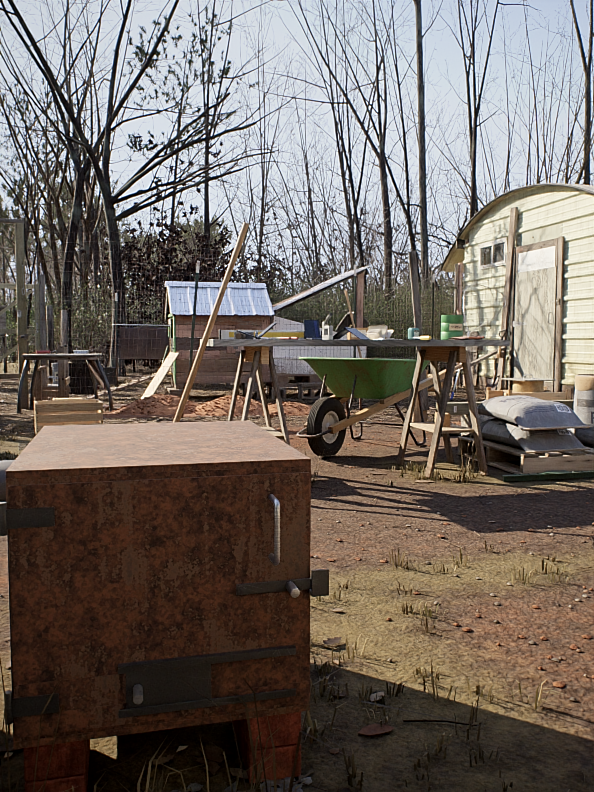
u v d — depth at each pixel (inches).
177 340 345.63
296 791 46.88
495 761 50.78
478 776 49.02
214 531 45.49
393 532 110.95
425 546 103.56
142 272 622.77
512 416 163.93
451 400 350.11
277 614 46.94
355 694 60.24
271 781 47.94
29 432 228.94
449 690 60.96
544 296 367.10
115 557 44.06
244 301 356.46
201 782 48.27
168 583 44.99
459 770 49.69
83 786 45.03
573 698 59.15
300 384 355.06
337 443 182.95
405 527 113.83
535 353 375.87
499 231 414.60
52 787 44.54
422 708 58.01
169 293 351.38
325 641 69.78
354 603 80.98
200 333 348.07
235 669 46.50
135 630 44.69
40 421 215.12
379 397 188.46
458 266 458.66
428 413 284.65
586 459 159.62
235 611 46.22
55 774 44.53
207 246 597.60
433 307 473.09
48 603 43.26
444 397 153.68
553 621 75.90
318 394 362.70
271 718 47.82
